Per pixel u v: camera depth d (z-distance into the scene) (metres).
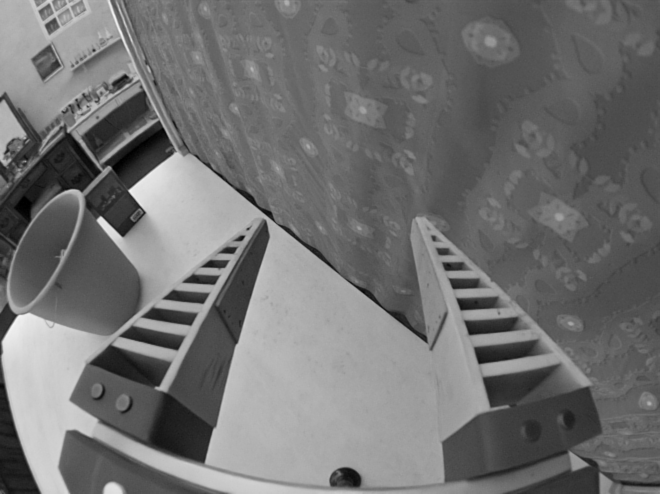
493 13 0.095
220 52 0.315
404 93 0.187
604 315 0.158
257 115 0.372
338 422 0.421
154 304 0.068
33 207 1.418
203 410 0.058
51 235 0.440
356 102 0.221
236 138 0.484
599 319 0.166
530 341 0.052
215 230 0.651
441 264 0.079
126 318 0.518
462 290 0.069
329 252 0.546
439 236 0.093
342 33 0.174
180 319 0.070
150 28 0.395
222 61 0.331
